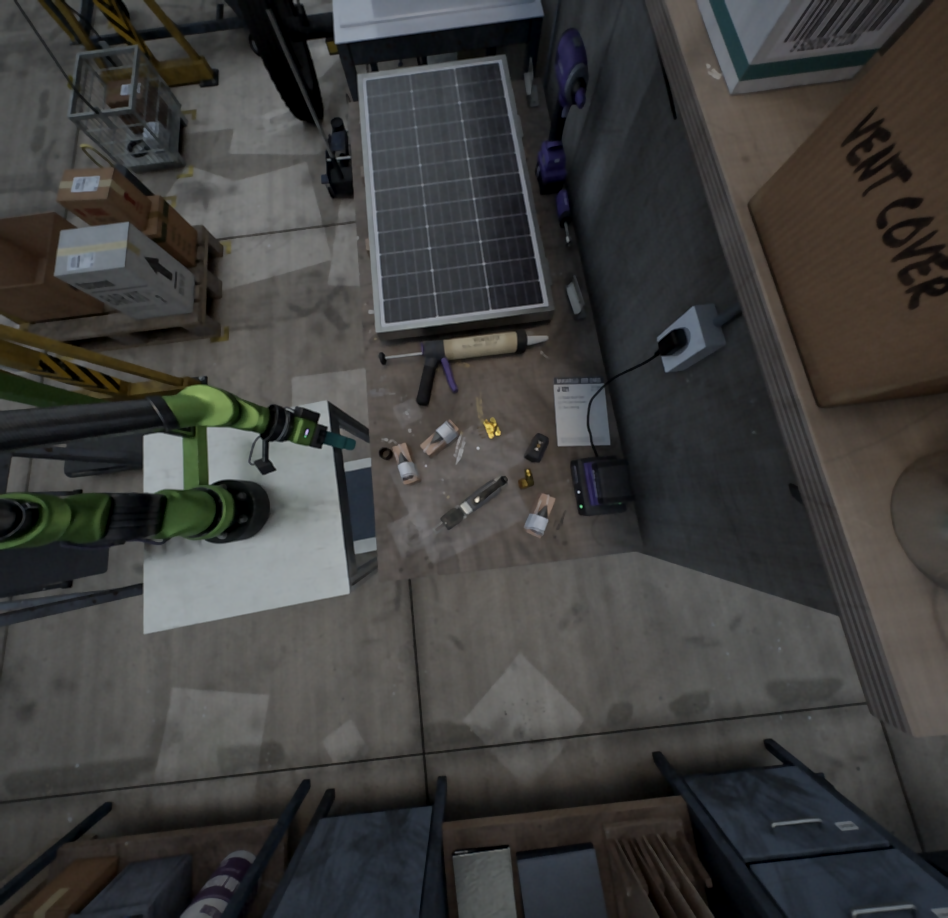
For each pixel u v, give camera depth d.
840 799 1.011
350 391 1.601
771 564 0.374
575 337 0.687
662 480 0.566
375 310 0.645
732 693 1.302
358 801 1.271
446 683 1.341
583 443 0.642
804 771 1.115
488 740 1.297
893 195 0.139
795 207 0.177
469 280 0.653
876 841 0.884
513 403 0.664
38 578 0.473
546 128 0.796
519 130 0.718
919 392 0.165
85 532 0.359
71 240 1.273
